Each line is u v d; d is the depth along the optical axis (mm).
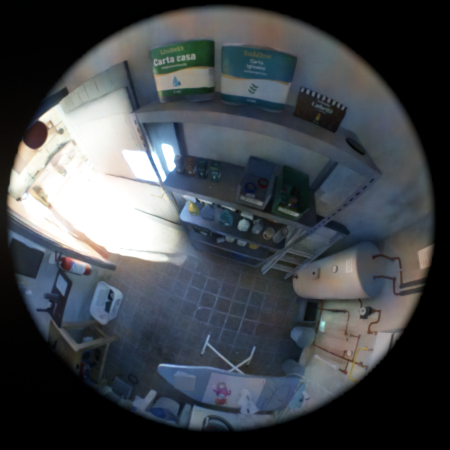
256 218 1124
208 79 309
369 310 618
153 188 1135
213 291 1677
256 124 313
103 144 784
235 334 1402
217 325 1461
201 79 301
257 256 1394
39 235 572
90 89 361
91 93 386
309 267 1422
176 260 1860
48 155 2053
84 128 644
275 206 614
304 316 1302
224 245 1447
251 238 1042
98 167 1196
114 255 1830
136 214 2195
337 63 187
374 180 269
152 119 372
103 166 1087
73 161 1908
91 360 779
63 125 2139
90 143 799
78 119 544
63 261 790
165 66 259
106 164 1037
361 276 664
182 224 1190
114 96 411
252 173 774
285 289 1677
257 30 190
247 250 1424
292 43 198
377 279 626
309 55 213
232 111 322
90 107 461
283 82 246
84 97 401
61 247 821
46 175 2002
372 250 749
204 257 1894
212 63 268
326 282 1013
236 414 703
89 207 2260
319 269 1169
